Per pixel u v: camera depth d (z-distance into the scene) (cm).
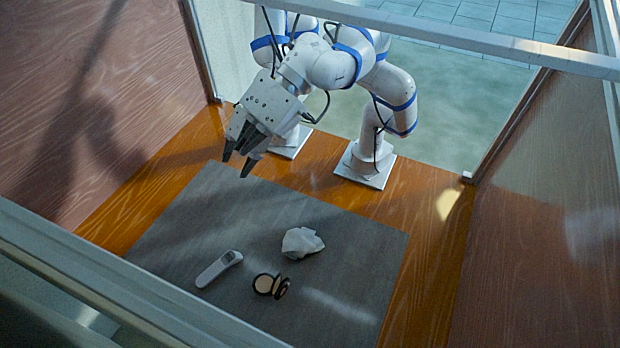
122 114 105.6
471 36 46.1
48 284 123.6
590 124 52.3
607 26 52.0
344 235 102.7
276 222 105.6
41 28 77.1
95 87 94.2
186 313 24.4
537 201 61.3
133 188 114.2
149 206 109.5
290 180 116.7
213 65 164.2
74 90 89.0
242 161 122.4
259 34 80.2
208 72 132.8
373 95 83.2
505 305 58.7
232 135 85.2
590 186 45.9
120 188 114.2
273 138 123.5
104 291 24.8
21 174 84.0
